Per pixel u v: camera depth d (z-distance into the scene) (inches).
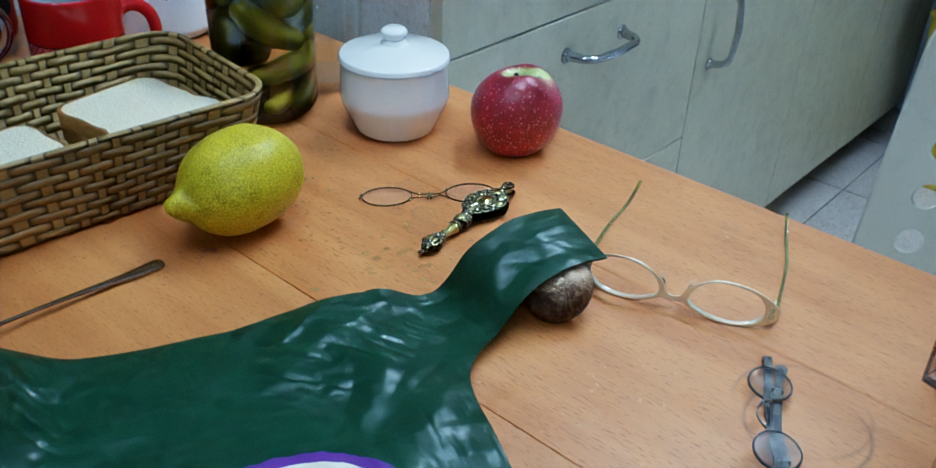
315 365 20.51
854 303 24.10
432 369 20.69
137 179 25.78
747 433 19.94
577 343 22.29
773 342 22.61
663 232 26.68
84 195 24.89
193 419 19.43
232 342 21.55
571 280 22.32
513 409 20.29
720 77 61.96
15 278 23.66
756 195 76.49
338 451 18.74
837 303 24.07
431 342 21.62
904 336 23.01
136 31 36.31
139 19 36.13
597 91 50.50
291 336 21.24
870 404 20.86
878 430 20.17
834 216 86.41
